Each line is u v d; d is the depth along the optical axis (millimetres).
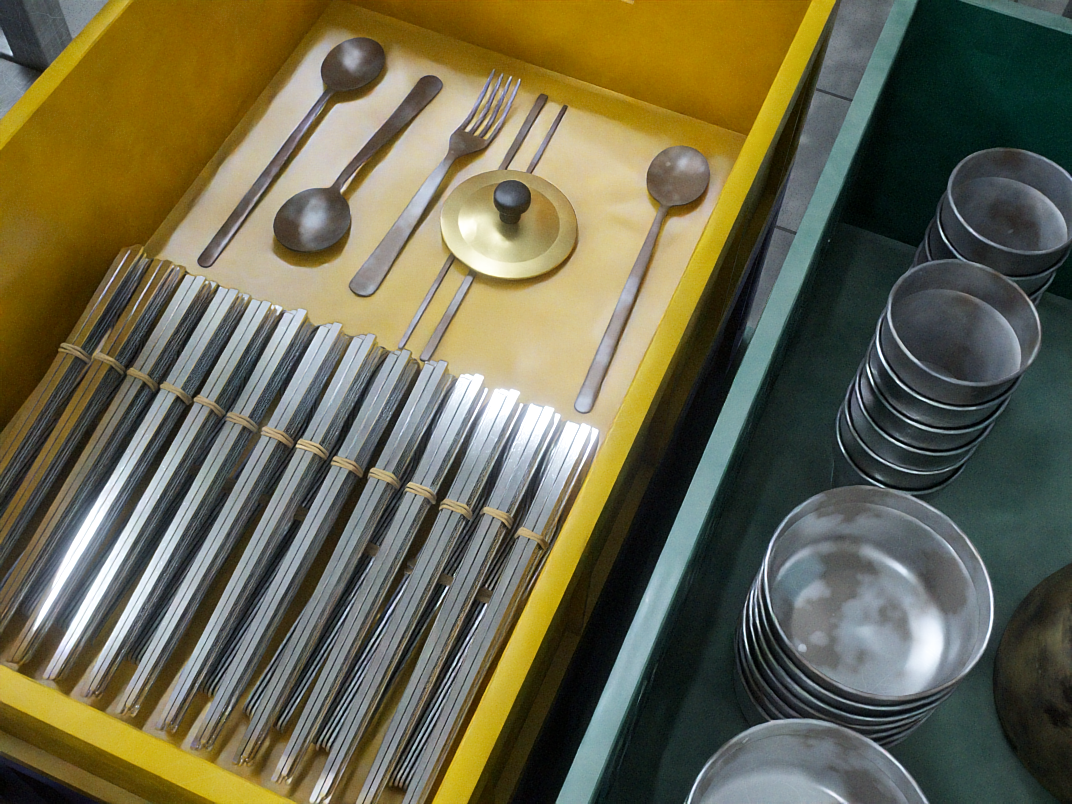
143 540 673
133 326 714
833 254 882
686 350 724
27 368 731
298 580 662
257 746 631
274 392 703
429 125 866
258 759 640
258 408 698
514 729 607
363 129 862
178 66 764
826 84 1391
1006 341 652
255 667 646
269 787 633
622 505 702
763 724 550
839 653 638
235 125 855
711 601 745
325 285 794
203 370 710
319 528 665
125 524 690
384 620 664
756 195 783
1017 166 724
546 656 622
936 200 842
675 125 872
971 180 732
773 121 664
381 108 873
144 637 662
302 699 647
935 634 643
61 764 621
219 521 668
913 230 872
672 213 832
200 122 811
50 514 674
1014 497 787
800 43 695
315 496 698
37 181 677
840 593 655
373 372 714
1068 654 650
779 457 797
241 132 858
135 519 671
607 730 494
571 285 799
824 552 664
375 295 791
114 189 748
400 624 643
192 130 806
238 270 798
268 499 694
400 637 641
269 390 702
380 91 881
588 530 539
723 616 741
